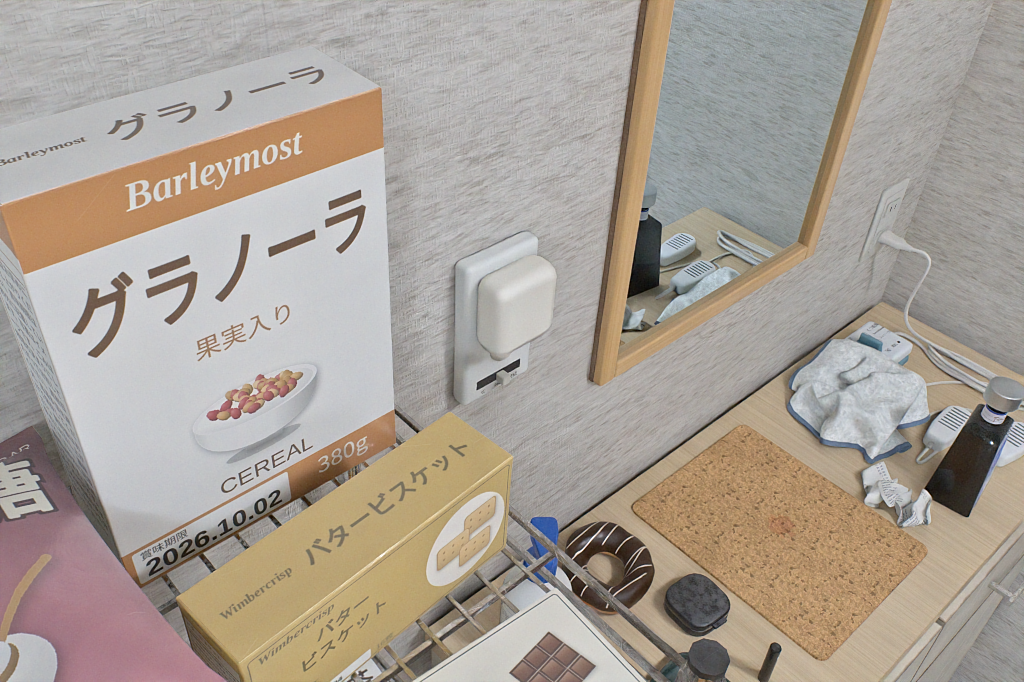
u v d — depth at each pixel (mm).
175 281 419
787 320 1309
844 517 1154
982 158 1330
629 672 468
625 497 1166
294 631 411
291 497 552
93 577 395
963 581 1094
